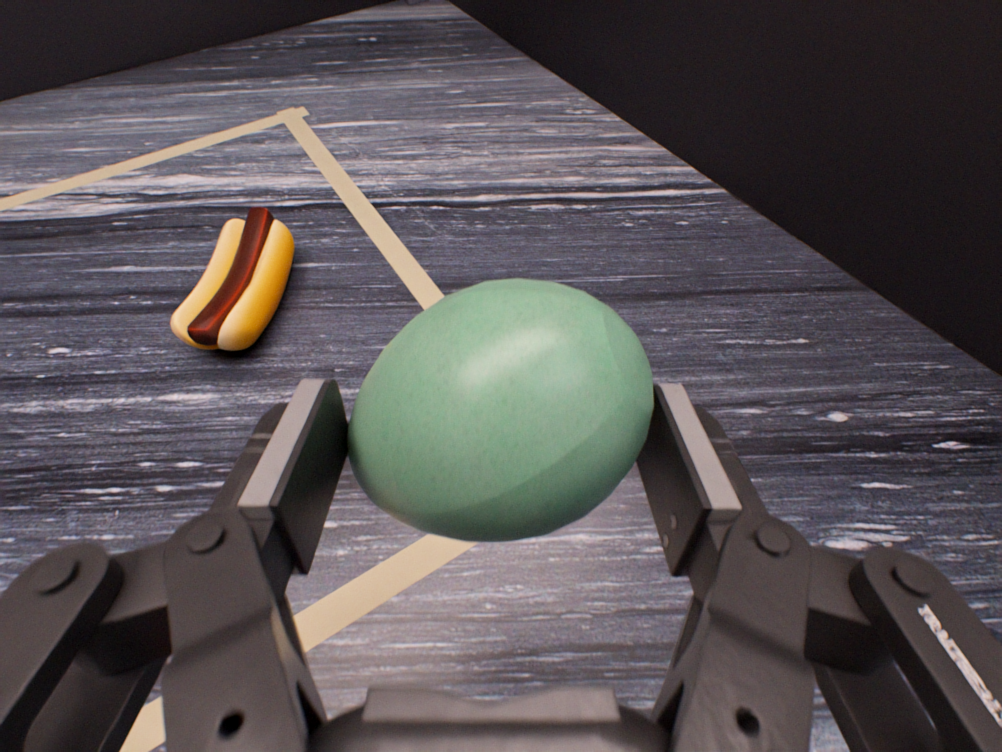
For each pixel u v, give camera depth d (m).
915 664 0.063
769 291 0.427
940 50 0.319
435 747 0.054
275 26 0.729
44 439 0.357
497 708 0.058
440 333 0.092
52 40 0.617
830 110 0.389
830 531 0.312
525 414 0.083
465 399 0.085
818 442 0.346
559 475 0.087
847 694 0.076
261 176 0.532
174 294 0.436
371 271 0.448
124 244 0.474
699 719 0.052
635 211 0.490
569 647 0.278
